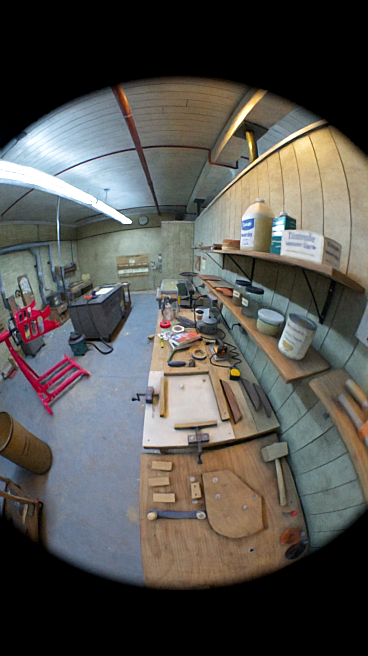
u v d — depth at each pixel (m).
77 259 4.377
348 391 0.199
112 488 0.722
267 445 0.521
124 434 1.260
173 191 2.379
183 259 3.365
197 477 0.421
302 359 0.382
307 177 0.207
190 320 1.552
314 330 0.320
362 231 0.119
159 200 2.951
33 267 2.285
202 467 0.472
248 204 0.745
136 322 3.464
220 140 0.565
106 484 0.743
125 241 4.400
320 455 0.263
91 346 2.580
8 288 1.580
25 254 1.870
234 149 0.596
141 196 2.542
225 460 0.493
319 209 0.254
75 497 0.502
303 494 0.216
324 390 0.232
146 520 0.234
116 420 1.394
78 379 1.843
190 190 2.311
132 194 2.336
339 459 0.164
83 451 0.980
